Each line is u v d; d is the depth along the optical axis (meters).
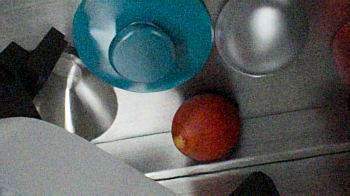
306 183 0.431
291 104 0.484
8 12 0.399
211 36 0.314
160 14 0.299
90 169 0.079
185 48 0.319
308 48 0.432
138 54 0.296
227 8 0.382
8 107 0.092
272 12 0.395
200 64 0.331
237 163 0.459
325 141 0.448
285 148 0.453
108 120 0.416
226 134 0.423
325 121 0.467
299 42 0.379
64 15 0.402
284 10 0.388
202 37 0.314
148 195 0.085
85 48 0.318
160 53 0.296
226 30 0.397
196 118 0.419
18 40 0.420
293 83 0.463
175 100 0.477
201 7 0.297
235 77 0.456
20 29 0.412
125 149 0.504
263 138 0.470
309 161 0.449
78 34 0.310
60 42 0.133
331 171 0.434
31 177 0.066
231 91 0.469
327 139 0.449
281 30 0.395
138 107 0.483
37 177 0.067
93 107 0.426
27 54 0.131
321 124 0.466
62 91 0.437
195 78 0.456
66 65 0.442
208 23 0.306
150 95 0.471
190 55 0.324
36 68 0.109
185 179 0.468
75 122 0.434
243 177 0.453
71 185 0.071
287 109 0.489
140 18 0.301
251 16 0.401
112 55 0.296
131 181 0.086
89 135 0.429
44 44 0.124
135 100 0.476
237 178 0.454
